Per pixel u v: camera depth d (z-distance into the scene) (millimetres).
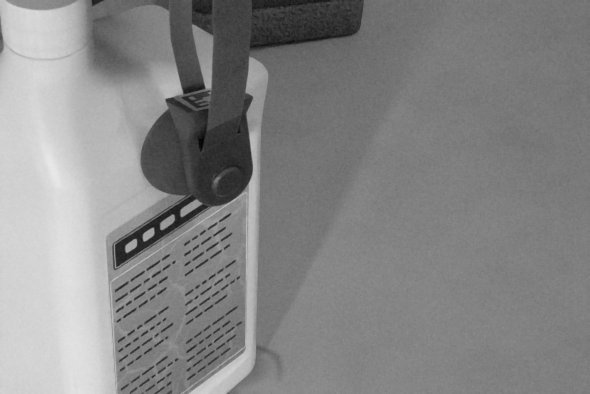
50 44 552
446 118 855
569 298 756
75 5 548
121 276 604
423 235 786
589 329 741
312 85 874
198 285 645
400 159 829
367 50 899
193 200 617
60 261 586
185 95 555
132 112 577
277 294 753
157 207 602
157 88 585
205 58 606
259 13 878
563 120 856
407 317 744
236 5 497
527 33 915
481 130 848
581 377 718
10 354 647
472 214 798
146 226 602
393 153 832
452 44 905
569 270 770
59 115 561
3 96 566
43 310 610
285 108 859
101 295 601
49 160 563
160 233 610
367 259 773
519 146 839
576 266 772
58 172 564
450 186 814
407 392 709
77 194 567
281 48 899
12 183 581
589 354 729
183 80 556
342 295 754
